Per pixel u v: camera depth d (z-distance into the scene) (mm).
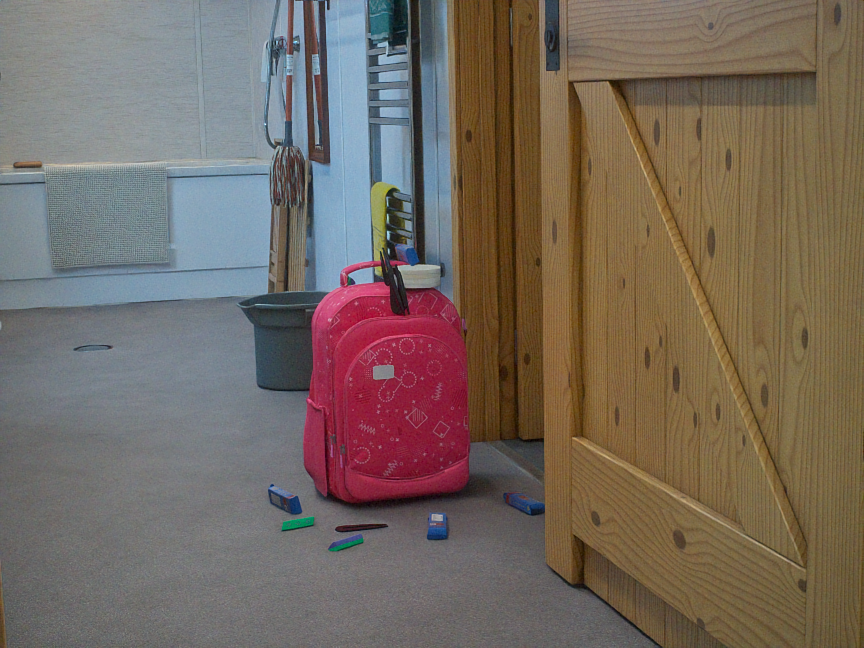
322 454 2973
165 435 3629
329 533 2777
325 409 2969
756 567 1809
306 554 2652
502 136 3385
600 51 2163
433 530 2719
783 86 1708
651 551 2110
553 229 2397
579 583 2432
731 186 1845
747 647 1845
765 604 1793
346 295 2949
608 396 2275
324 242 5182
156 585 2499
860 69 1516
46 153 6522
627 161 2103
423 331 2936
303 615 2338
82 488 3144
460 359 2936
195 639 2243
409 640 2219
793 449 1742
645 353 2131
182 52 6614
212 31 6636
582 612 2321
